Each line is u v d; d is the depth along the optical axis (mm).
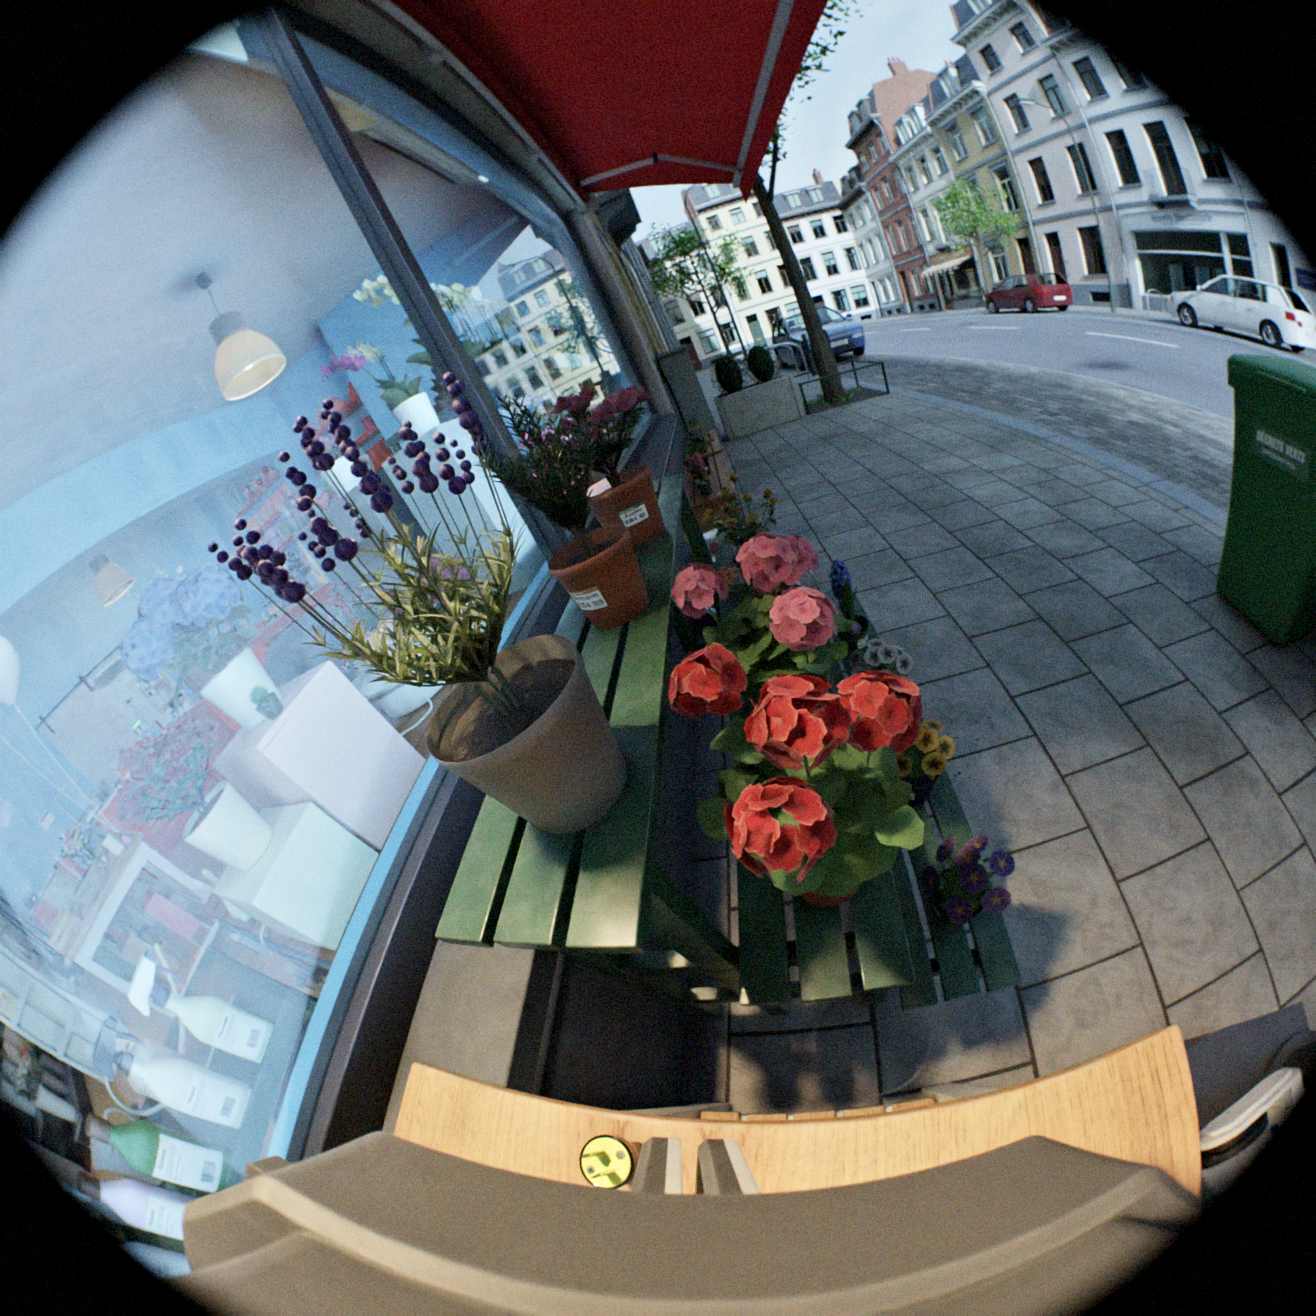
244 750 588
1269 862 349
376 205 621
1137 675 870
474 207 2885
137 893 1949
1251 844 408
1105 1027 417
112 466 2316
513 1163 184
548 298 3694
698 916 391
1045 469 1856
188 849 2753
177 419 2940
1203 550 961
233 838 526
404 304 803
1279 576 508
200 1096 276
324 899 600
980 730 1043
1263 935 276
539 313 3804
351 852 684
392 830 748
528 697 335
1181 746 670
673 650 1521
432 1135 207
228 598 557
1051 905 650
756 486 3246
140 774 380
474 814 666
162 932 1482
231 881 552
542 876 329
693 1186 153
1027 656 1129
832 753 381
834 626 437
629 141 1901
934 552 1725
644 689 465
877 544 1954
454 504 1359
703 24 678
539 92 1193
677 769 1221
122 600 3796
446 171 1642
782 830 252
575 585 551
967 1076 502
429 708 1130
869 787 328
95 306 884
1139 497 1344
